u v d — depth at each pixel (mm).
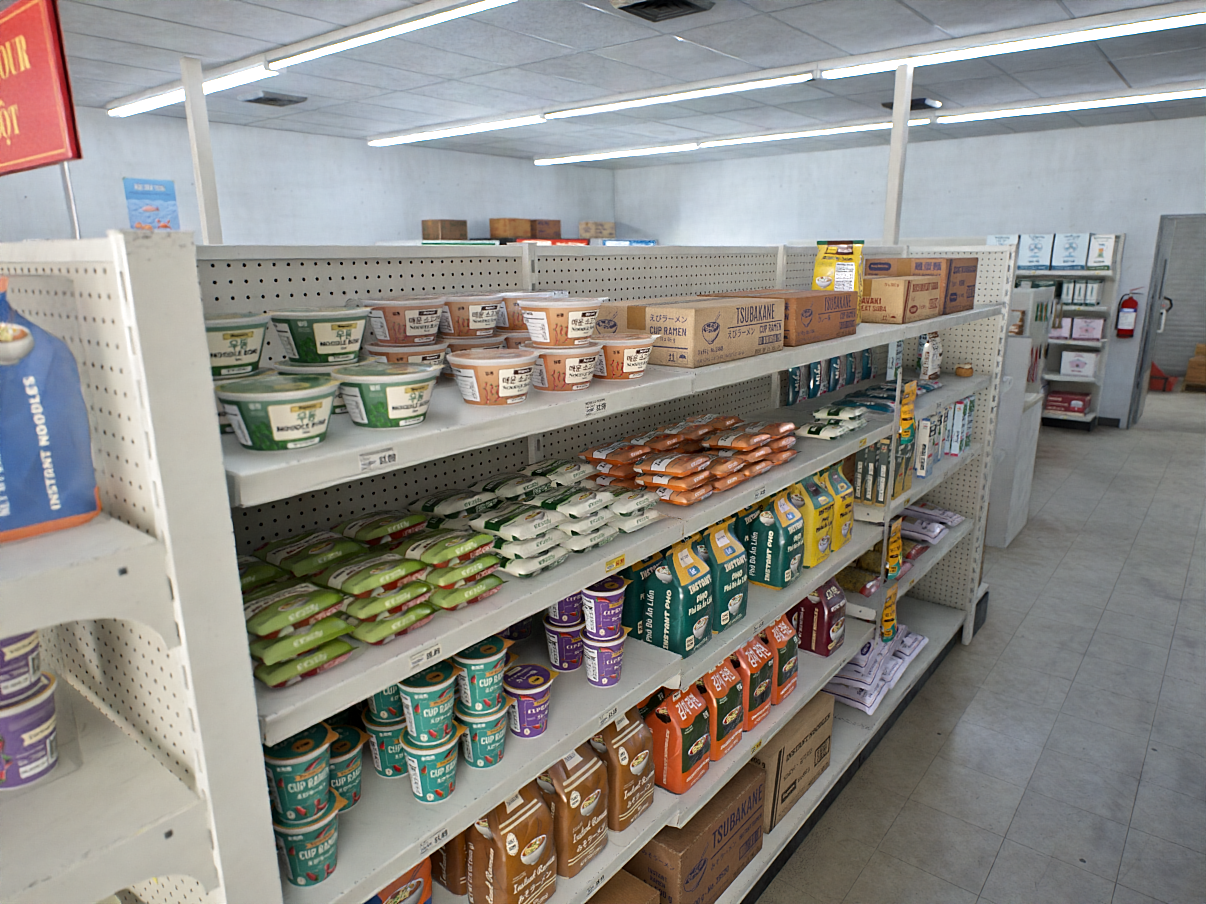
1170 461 7008
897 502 2716
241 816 901
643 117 7209
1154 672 3523
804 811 2406
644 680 1600
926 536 3273
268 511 1364
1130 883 2354
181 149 7039
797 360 1897
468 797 1260
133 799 879
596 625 1538
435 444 1066
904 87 4830
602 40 4589
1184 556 4846
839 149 9572
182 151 7048
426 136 7569
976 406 3555
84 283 842
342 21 4167
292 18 4108
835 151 9607
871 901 2297
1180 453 7278
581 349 1305
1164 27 4073
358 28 4199
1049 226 8365
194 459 798
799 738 2380
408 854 1164
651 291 2132
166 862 857
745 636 1941
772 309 1813
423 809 1233
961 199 8842
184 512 799
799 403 2863
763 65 5243
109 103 6219
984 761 2921
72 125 819
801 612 2508
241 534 1332
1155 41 4718
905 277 2661
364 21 4173
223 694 861
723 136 8257
